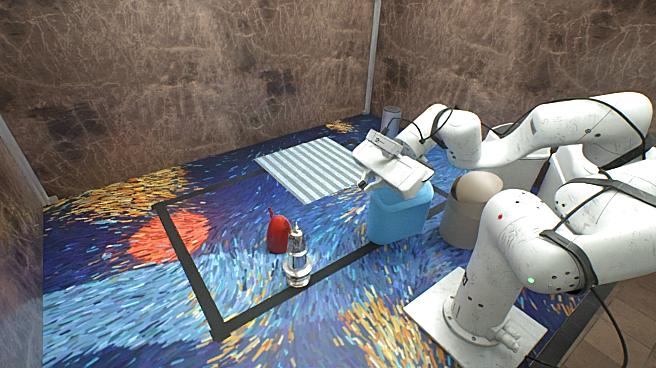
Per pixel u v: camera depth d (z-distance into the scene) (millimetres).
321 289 738
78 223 920
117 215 952
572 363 1353
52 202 993
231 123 1248
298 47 1267
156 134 1101
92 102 950
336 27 1328
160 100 1058
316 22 1263
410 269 791
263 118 1323
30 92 858
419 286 748
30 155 921
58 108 909
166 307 694
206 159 1240
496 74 1087
